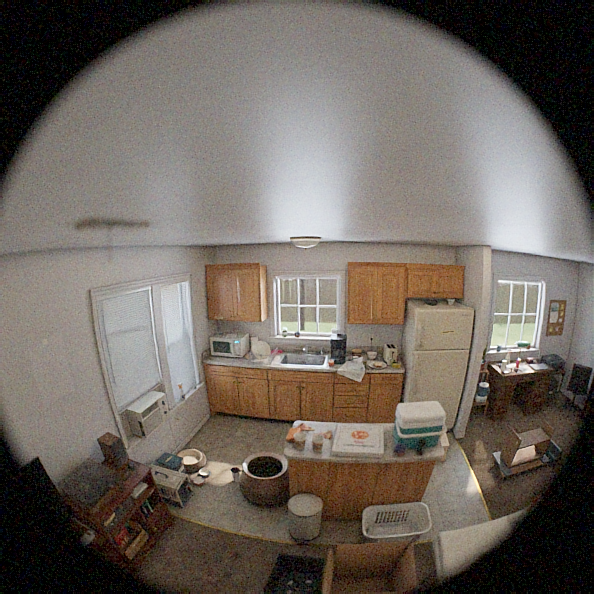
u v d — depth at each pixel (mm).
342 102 249
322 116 288
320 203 918
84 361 1779
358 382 3456
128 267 2337
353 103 249
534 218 698
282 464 2440
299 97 241
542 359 3284
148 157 370
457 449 2793
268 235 2435
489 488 1959
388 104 241
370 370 3378
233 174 540
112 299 2163
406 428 1773
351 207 985
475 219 984
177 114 251
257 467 2686
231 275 3822
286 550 1701
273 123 309
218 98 231
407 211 996
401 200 796
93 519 1056
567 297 3120
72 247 1602
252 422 3859
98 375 1926
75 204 538
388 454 1782
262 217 1250
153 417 2464
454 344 2981
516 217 763
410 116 261
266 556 1630
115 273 2164
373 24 112
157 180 509
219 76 188
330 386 3532
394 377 3366
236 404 3837
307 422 2307
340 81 204
